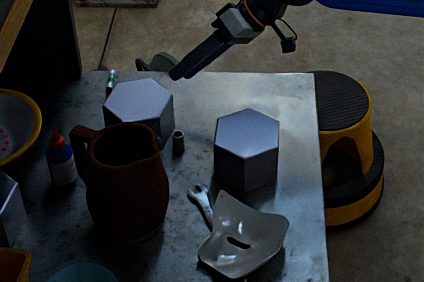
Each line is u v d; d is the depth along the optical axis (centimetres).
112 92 139.0
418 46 305.3
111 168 111.8
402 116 271.9
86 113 146.4
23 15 111.5
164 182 119.5
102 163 112.9
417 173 249.9
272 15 135.9
